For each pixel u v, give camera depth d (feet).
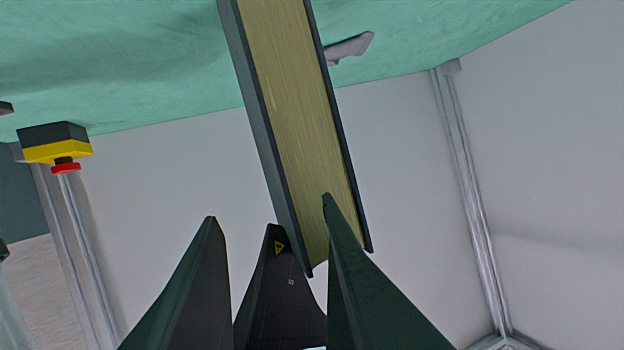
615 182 1.822
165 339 0.191
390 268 2.621
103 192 1.944
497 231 2.753
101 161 1.946
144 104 1.562
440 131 2.853
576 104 1.902
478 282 2.939
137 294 1.986
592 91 1.807
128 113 1.646
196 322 0.229
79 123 1.589
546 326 2.540
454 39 1.942
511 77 2.246
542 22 1.957
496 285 2.880
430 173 2.797
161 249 2.042
